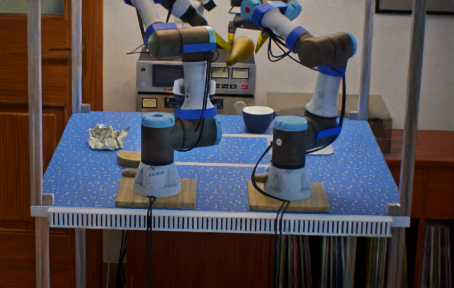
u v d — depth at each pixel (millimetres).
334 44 3112
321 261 4375
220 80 4206
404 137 3064
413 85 3023
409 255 4460
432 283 4376
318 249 4442
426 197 4247
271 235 4317
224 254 4345
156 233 4337
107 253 4853
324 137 3228
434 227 4312
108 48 4612
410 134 3060
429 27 4520
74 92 4045
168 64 4230
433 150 4314
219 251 4343
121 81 4646
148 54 4325
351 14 4523
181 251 4351
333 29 4543
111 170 3458
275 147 3176
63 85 4551
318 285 4413
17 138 4639
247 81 4201
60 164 3506
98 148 3643
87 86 4542
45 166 4659
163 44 3140
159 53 3148
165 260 4364
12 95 4584
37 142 3105
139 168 3216
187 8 3416
